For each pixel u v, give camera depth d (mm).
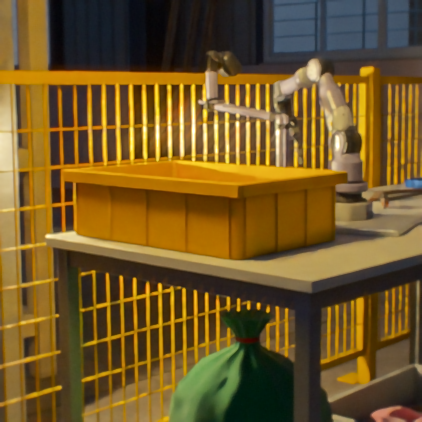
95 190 2255
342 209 2432
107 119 10330
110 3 10368
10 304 2915
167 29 9513
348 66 8026
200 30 9479
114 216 2215
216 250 1989
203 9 9386
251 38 9018
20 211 8866
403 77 3572
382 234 2273
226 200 1946
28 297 3656
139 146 9408
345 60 8030
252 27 8959
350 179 2446
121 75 2518
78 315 2346
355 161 2446
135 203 2157
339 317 4608
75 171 2278
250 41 9026
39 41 3519
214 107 2595
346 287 1884
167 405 3326
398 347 4052
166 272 2068
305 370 1802
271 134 8701
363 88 3389
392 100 7752
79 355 2359
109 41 10438
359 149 2464
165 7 9503
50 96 11016
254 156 8874
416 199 3037
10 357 2931
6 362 2921
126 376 3671
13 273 2915
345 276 1825
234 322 2262
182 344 4131
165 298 5058
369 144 3429
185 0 9590
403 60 7643
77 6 10772
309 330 1786
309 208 2120
